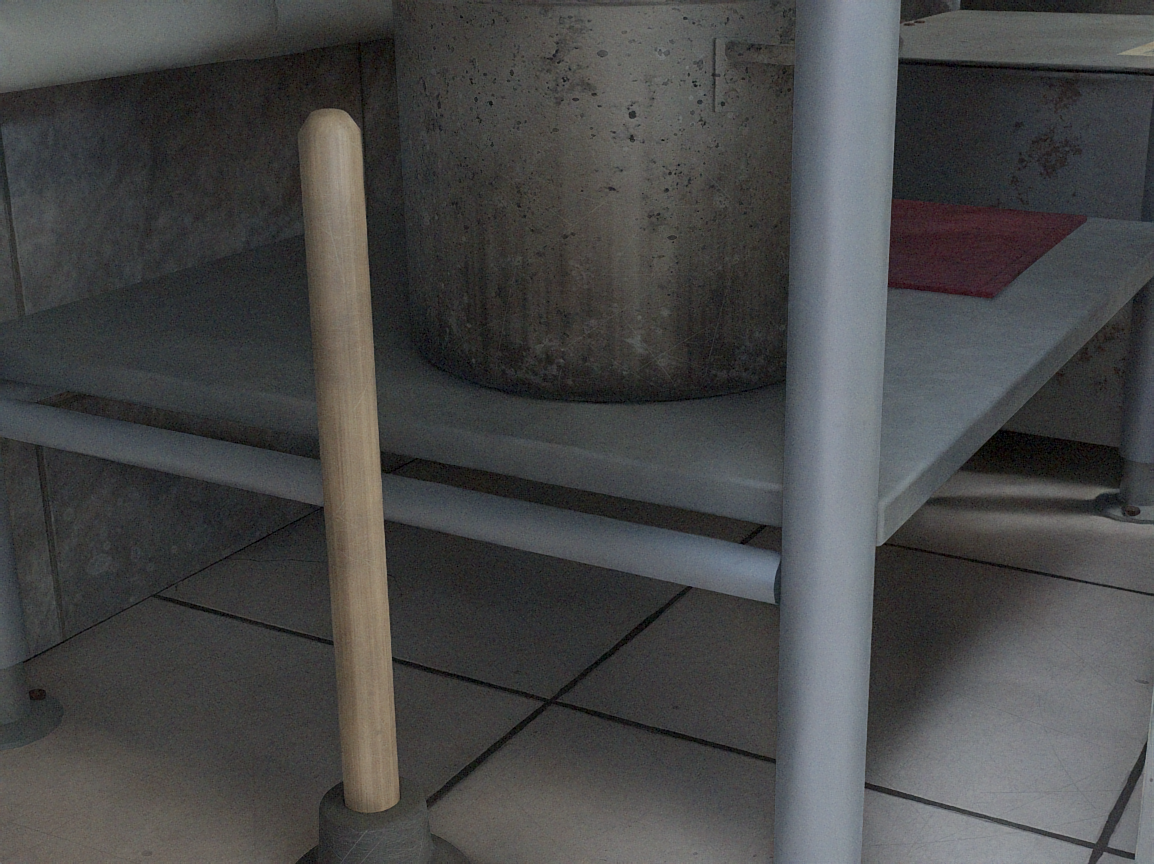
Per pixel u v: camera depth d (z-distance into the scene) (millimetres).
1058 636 1070
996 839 848
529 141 761
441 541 1239
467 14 758
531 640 1077
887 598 1130
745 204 773
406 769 924
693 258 772
